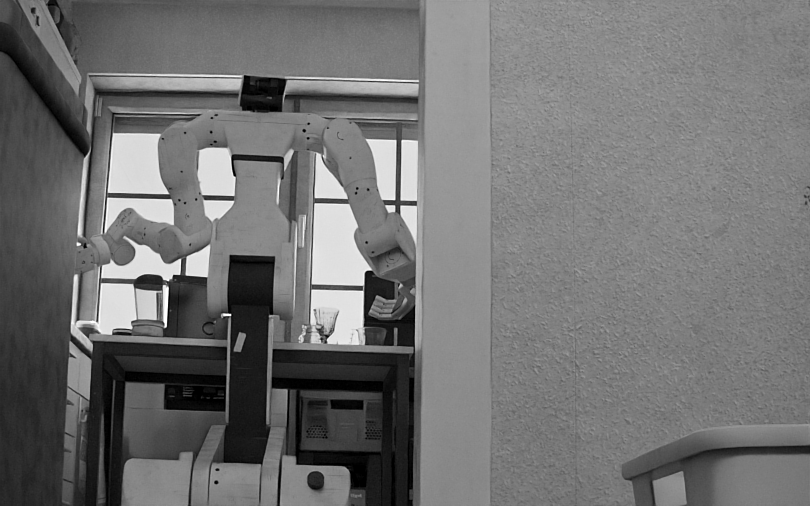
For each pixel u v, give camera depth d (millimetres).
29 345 1268
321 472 2875
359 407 5018
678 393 1325
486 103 1387
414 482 1381
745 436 927
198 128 3414
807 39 1438
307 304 5338
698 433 955
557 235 1362
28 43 1244
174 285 3869
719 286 1357
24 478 1243
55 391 1365
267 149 3396
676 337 1340
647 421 1316
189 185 3451
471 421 1299
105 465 4487
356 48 5427
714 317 1348
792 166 1396
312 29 5440
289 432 4430
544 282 1348
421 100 1452
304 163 5482
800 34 1439
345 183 3403
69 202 1421
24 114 1240
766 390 1330
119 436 3943
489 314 1328
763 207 1382
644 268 1358
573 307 1343
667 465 1078
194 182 3455
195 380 4013
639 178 1383
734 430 930
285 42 5419
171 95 5553
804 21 1444
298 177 5465
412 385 4642
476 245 1346
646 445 1309
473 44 1404
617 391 1322
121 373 3901
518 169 1379
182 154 3406
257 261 3325
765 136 1404
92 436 3433
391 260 3436
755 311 1351
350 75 5394
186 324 3850
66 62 4857
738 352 1339
